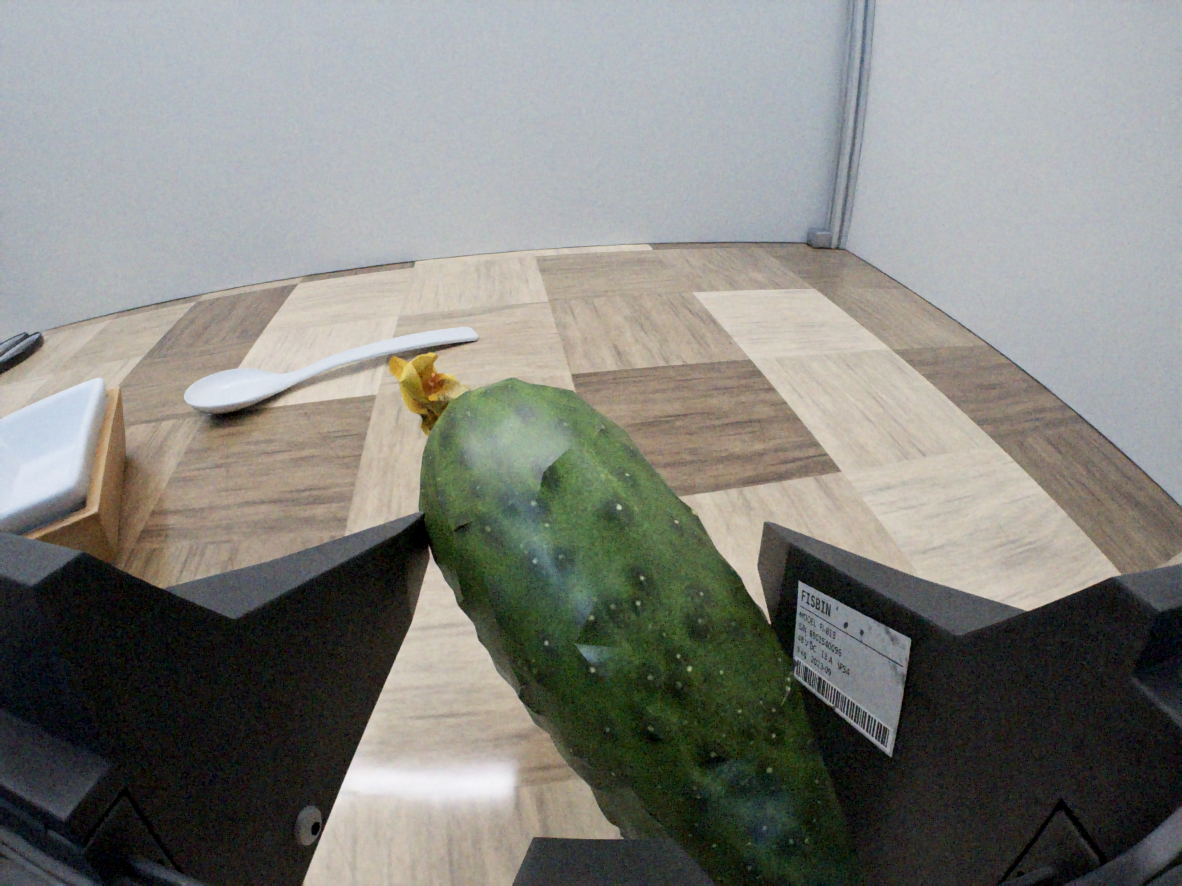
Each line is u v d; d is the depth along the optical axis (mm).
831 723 75
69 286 419
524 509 90
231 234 445
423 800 132
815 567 83
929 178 406
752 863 71
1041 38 250
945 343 372
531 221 503
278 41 361
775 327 381
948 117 364
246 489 239
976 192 357
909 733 57
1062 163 269
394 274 475
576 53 422
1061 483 239
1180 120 173
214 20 332
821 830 73
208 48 345
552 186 488
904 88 405
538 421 100
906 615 61
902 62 396
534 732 153
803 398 305
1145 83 187
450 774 140
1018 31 266
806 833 72
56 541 162
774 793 75
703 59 440
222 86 368
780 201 532
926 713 54
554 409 103
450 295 428
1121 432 259
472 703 160
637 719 79
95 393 220
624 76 440
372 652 81
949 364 344
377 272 482
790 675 86
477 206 486
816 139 498
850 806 66
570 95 443
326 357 347
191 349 367
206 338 382
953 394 311
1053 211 288
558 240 519
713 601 88
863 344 364
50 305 422
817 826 73
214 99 372
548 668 83
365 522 224
